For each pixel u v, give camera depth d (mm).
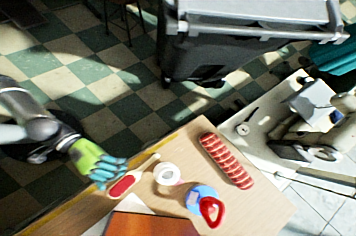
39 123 367
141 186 583
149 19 1754
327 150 611
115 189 540
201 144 644
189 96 1670
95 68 1519
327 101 893
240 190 661
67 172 1302
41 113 403
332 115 1022
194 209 578
